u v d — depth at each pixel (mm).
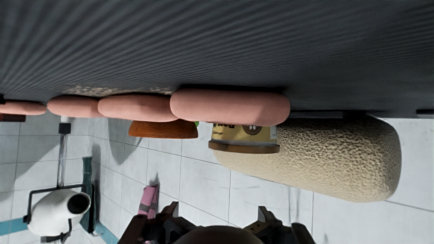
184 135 362
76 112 292
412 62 93
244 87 173
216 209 875
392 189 293
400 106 242
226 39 78
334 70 111
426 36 68
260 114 164
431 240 465
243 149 261
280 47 83
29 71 154
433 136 471
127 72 140
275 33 71
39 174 1758
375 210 529
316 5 54
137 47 91
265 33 71
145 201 1115
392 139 293
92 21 69
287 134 359
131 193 1362
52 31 79
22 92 303
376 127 291
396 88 147
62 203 890
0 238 1614
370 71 109
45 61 123
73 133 1916
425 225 472
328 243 594
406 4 52
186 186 1009
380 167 274
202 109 165
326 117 327
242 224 786
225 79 147
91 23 70
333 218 589
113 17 65
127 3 57
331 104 256
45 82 200
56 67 136
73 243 1925
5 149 1623
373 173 275
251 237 126
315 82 141
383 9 54
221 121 175
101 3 58
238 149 262
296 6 55
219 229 125
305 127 344
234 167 467
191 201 979
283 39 75
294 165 342
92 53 103
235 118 168
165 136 347
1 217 1615
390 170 284
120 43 87
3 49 105
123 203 1427
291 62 101
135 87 203
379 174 274
